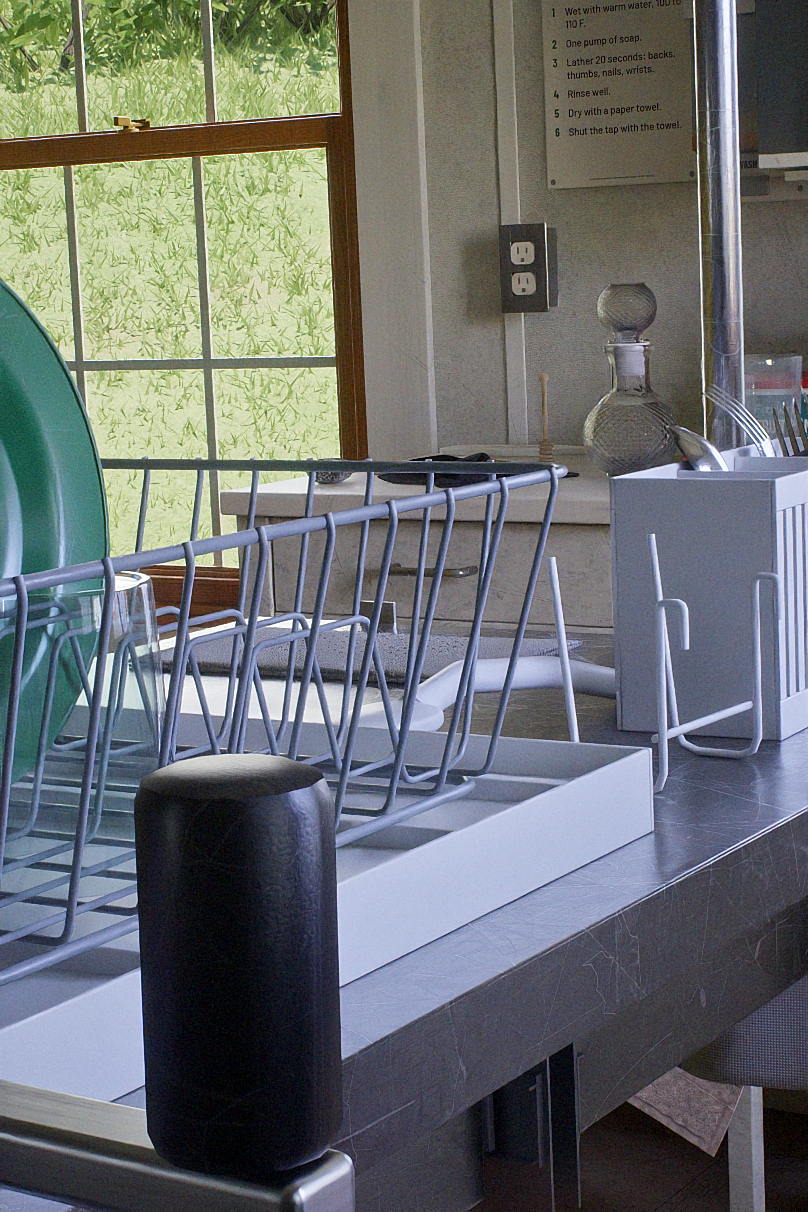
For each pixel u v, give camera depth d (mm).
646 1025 1177
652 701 1248
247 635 810
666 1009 1195
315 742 1126
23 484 1033
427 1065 808
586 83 3148
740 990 1270
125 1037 738
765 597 1210
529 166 3212
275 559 2869
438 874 891
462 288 3291
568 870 977
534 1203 1063
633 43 3106
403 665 1455
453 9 3237
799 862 1071
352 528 2807
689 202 3101
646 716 1251
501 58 3206
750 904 1027
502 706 989
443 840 894
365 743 1111
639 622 1245
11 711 712
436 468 1027
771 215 3046
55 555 1037
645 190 3130
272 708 1365
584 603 2663
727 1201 2912
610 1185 2977
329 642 1557
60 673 1031
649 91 3104
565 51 3157
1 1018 751
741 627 1218
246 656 812
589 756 1051
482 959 865
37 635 1025
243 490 2876
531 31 3182
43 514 1036
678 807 1084
